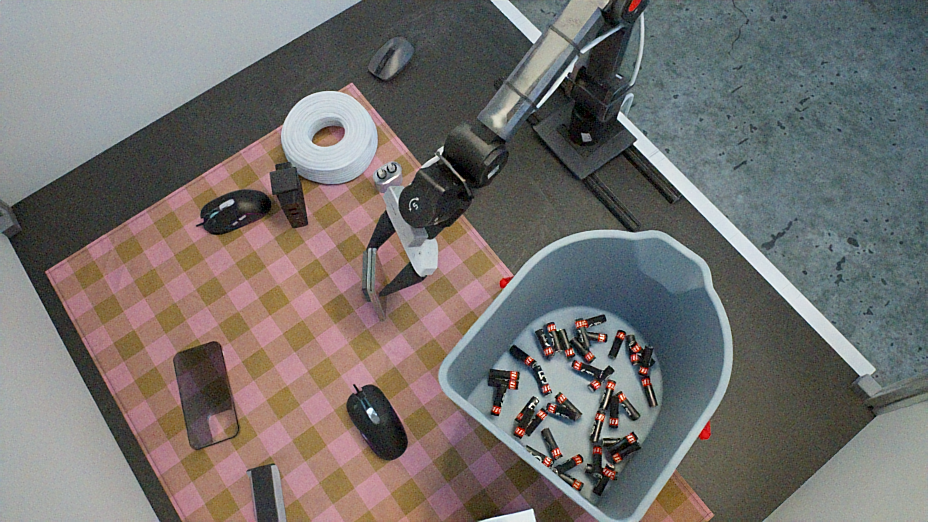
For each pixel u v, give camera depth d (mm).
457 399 865
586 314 1173
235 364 1156
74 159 1290
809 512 921
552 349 1151
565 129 1282
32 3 1011
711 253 1216
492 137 908
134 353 1166
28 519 737
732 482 1071
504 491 1072
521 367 1141
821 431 1097
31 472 806
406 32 1413
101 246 1243
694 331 979
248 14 1286
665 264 971
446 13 1430
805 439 1093
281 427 1115
